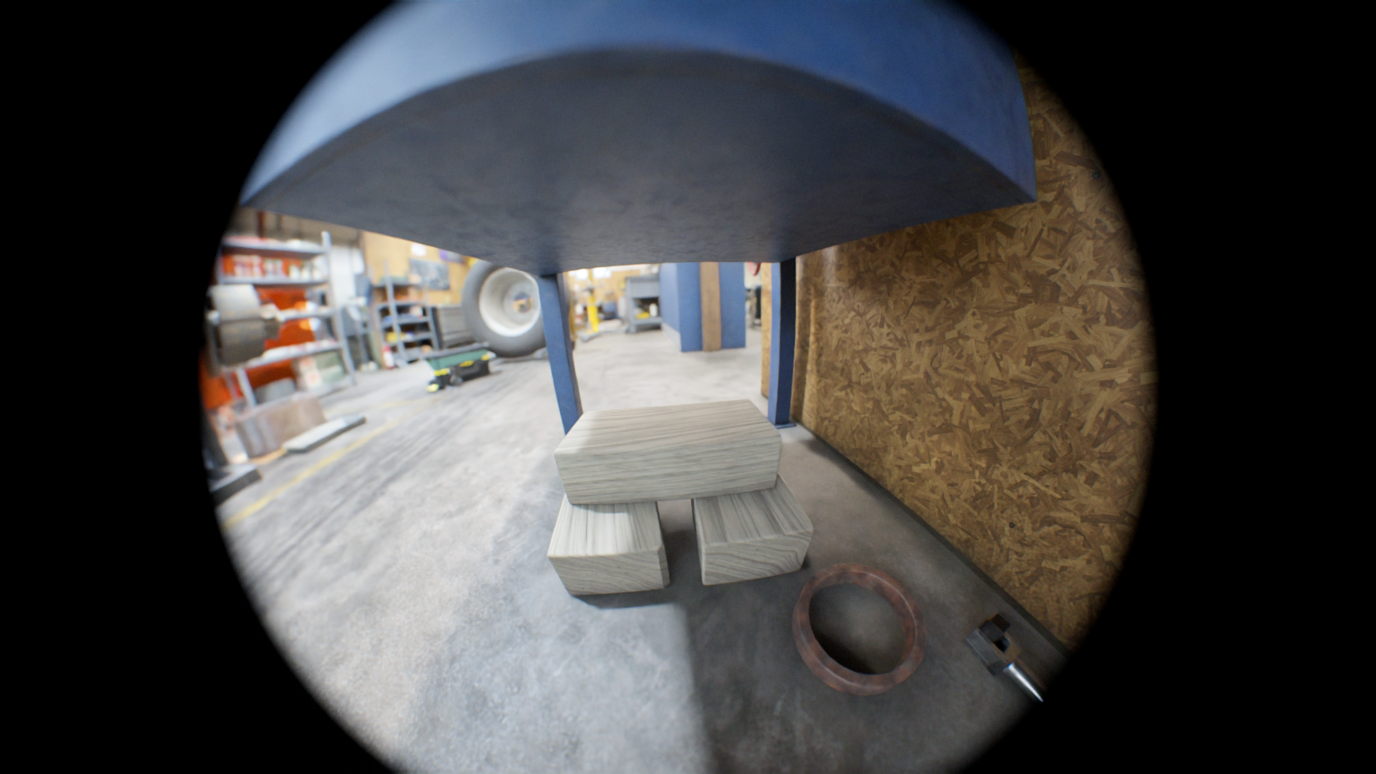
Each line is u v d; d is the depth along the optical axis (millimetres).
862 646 175
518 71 52
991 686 83
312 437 637
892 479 373
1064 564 97
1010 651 91
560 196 168
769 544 262
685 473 318
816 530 347
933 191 131
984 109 63
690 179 165
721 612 246
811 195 183
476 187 124
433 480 483
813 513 382
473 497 442
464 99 56
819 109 81
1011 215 143
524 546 340
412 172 84
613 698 157
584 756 104
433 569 267
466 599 236
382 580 221
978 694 84
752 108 87
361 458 542
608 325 7369
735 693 159
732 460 316
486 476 517
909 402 339
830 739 103
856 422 469
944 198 136
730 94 78
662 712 146
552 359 564
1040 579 116
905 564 252
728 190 185
